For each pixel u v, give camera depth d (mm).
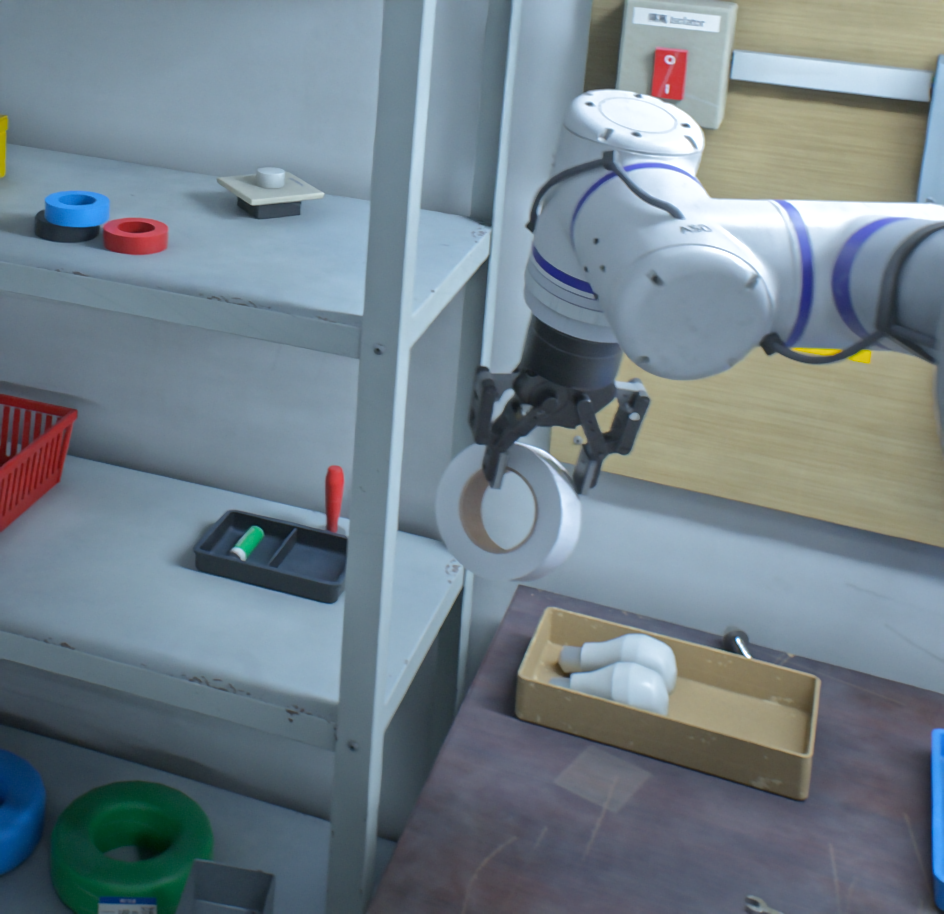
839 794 1576
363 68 1852
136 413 2051
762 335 1118
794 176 1691
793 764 1554
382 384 1480
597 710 1613
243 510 1953
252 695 1605
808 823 1534
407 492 1940
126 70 1959
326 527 1894
